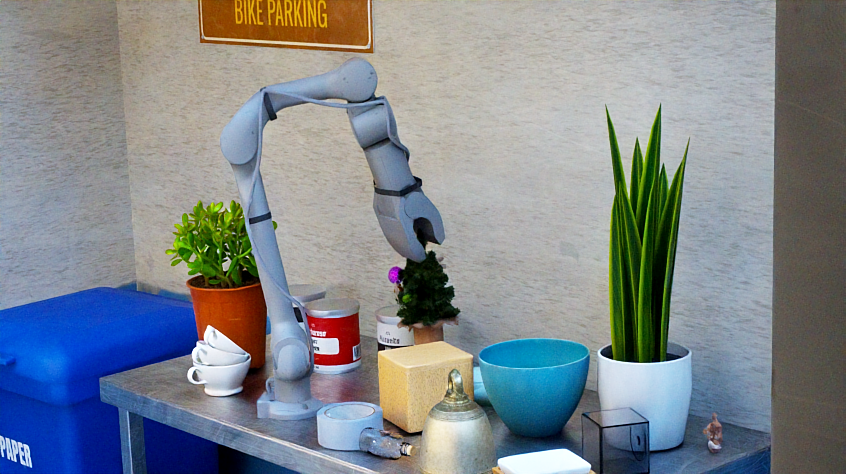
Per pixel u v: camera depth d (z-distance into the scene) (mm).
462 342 3143
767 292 2558
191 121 3752
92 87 3910
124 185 4003
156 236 3955
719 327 2645
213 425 2873
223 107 3642
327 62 3325
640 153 2551
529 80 2886
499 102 2955
